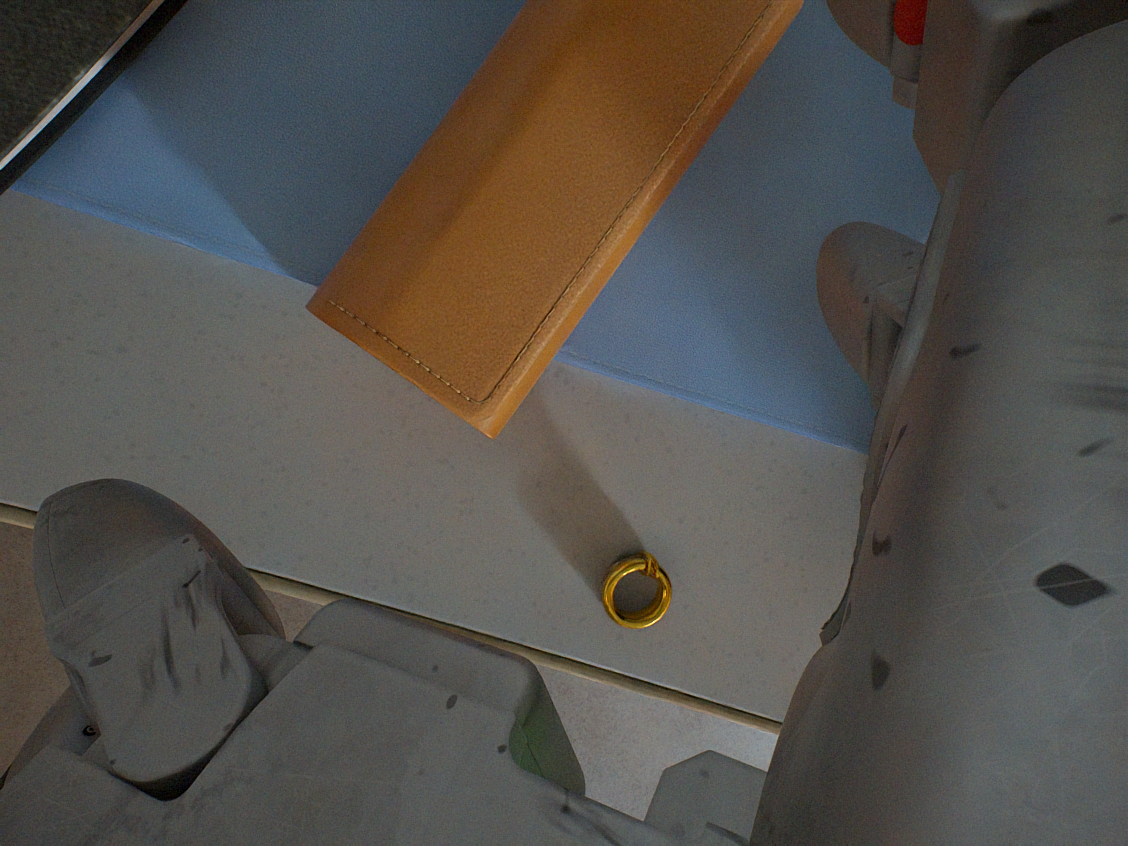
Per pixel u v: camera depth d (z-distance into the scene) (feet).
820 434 0.928
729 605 0.939
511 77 0.690
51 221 0.732
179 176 0.739
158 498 0.302
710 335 0.881
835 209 0.901
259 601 0.289
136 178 0.731
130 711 0.211
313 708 0.199
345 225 0.777
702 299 0.874
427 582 0.849
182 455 0.778
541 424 0.860
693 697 0.945
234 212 0.753
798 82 0.873
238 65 0.741
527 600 0.878
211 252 0.752
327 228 0.774
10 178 0.698
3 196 0.723
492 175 0.685
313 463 0.807
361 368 0.808
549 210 0.704
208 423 0.780
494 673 0.204
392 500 0.830
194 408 0.776
